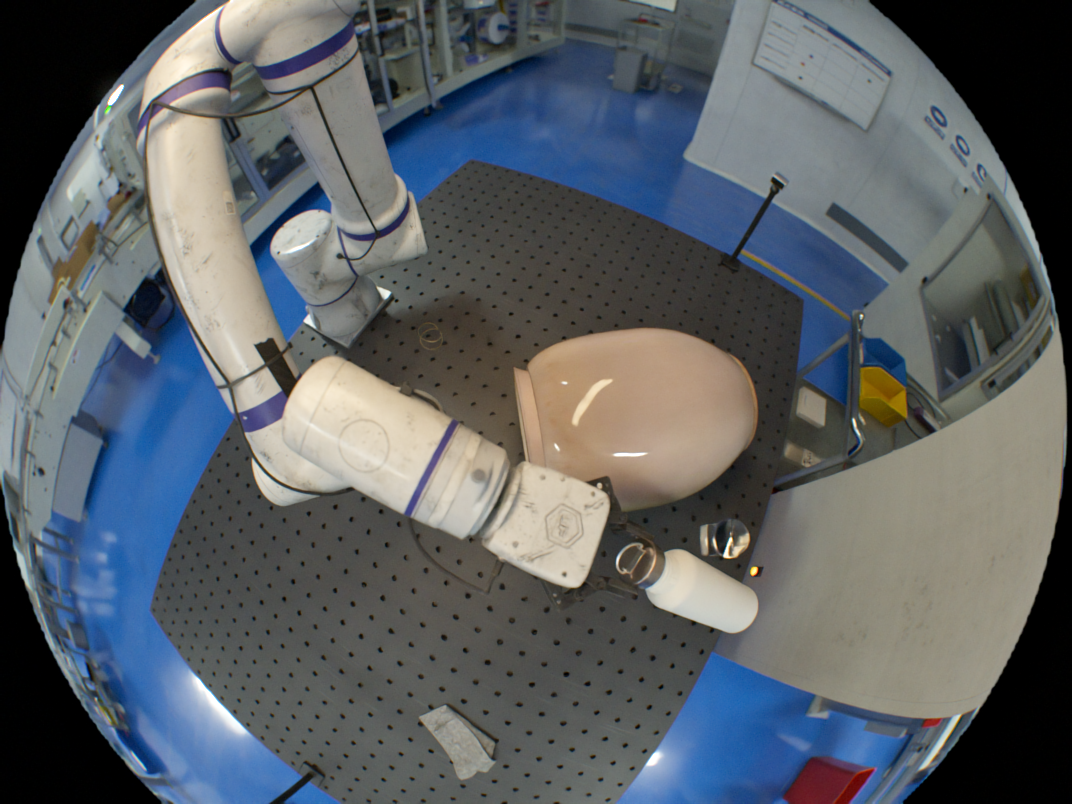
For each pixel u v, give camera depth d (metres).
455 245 0.992
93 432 1.282
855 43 0.627
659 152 2.427
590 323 0.901
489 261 0.969
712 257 1.012
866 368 0.733
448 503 0.287
